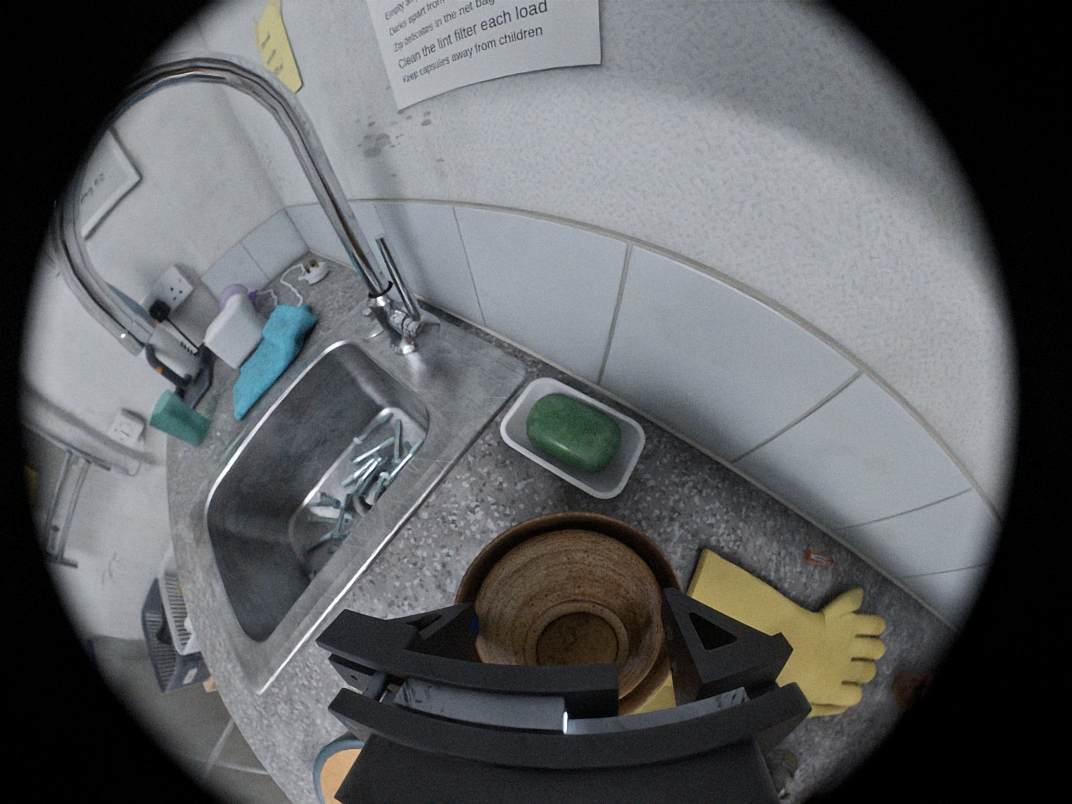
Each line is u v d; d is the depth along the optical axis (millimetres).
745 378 137
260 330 380
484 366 287
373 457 416
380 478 401
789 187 59
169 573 395
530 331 262
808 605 121
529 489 219
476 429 248
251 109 192
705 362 153
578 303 192
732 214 86
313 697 123
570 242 154
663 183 97
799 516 164
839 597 105
